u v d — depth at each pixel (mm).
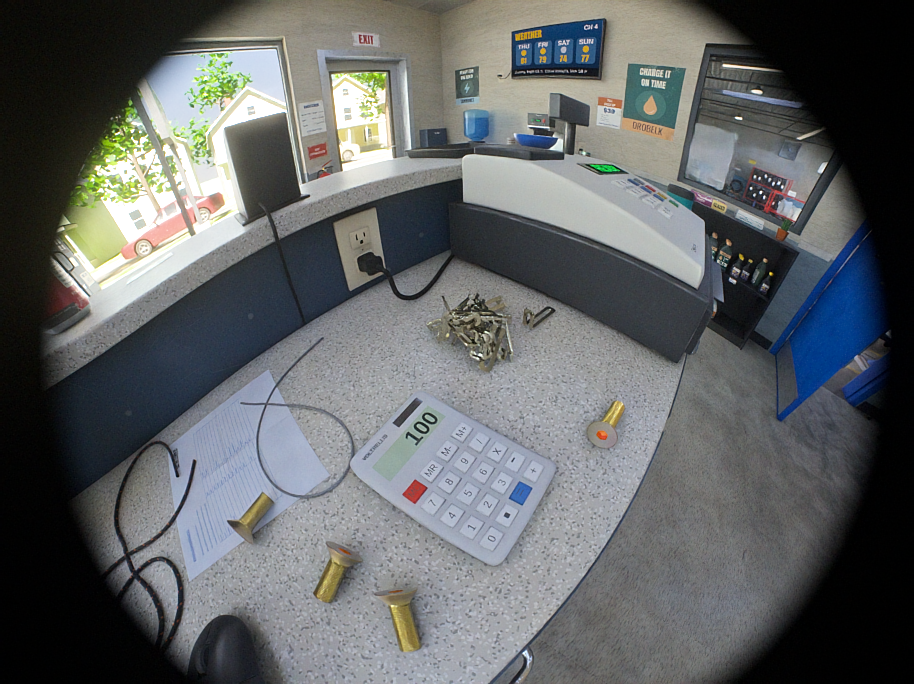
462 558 179
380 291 434
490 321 351
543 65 1556
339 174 464
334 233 349
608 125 1664
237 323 295
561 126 1793
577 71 1433
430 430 242
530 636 129
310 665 104
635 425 254
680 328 276
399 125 2518
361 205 356
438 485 206
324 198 293
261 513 179
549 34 1313
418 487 204
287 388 297
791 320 1297
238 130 191
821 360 844
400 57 1804
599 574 770
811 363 933
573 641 592
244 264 269
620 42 1105
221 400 280
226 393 289
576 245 327
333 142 2016
